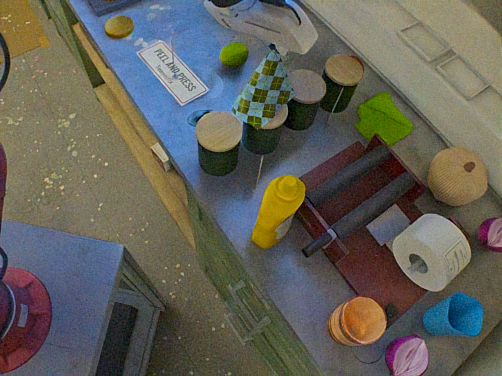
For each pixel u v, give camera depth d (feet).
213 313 4.851
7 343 2.056
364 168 2.275
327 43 3.084
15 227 2.545
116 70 2.740
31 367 2.164
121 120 5.593
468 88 2.479
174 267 5.066
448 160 2.286
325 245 2.048
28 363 2.171
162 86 2.710
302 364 2.547
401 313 2.111
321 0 3.066
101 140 5.817
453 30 2.577
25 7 7.000
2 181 1.644
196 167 2.444
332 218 2.337
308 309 2.114
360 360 2.012
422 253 1.896
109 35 2.873
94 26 2.930
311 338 2.044
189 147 2.505
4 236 2.507
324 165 2.501
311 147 2.601
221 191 2.387
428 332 2.112
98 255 2.529
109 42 2.863
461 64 2.583
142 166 5.287
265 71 2.063
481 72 2.559
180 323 4.750
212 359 4.594
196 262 5.129
